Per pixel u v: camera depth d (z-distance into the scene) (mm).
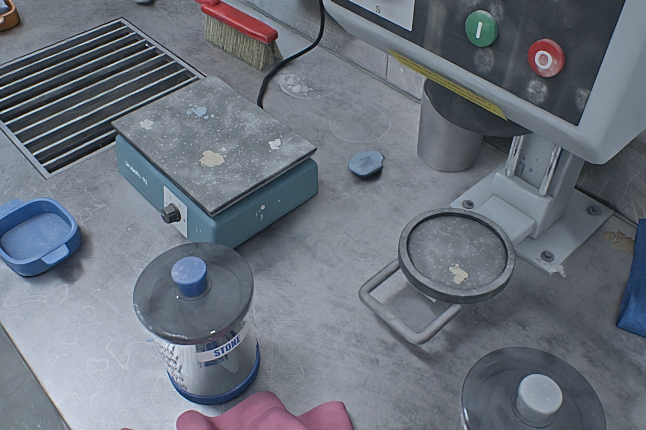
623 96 328
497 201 711
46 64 1019
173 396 593
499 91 380
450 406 584
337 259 710
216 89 798
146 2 1132
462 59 388
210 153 709
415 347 628
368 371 610
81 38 1065
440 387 597
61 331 645
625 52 308
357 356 622
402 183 798
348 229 743
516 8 340
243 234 704
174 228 746
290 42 1042
